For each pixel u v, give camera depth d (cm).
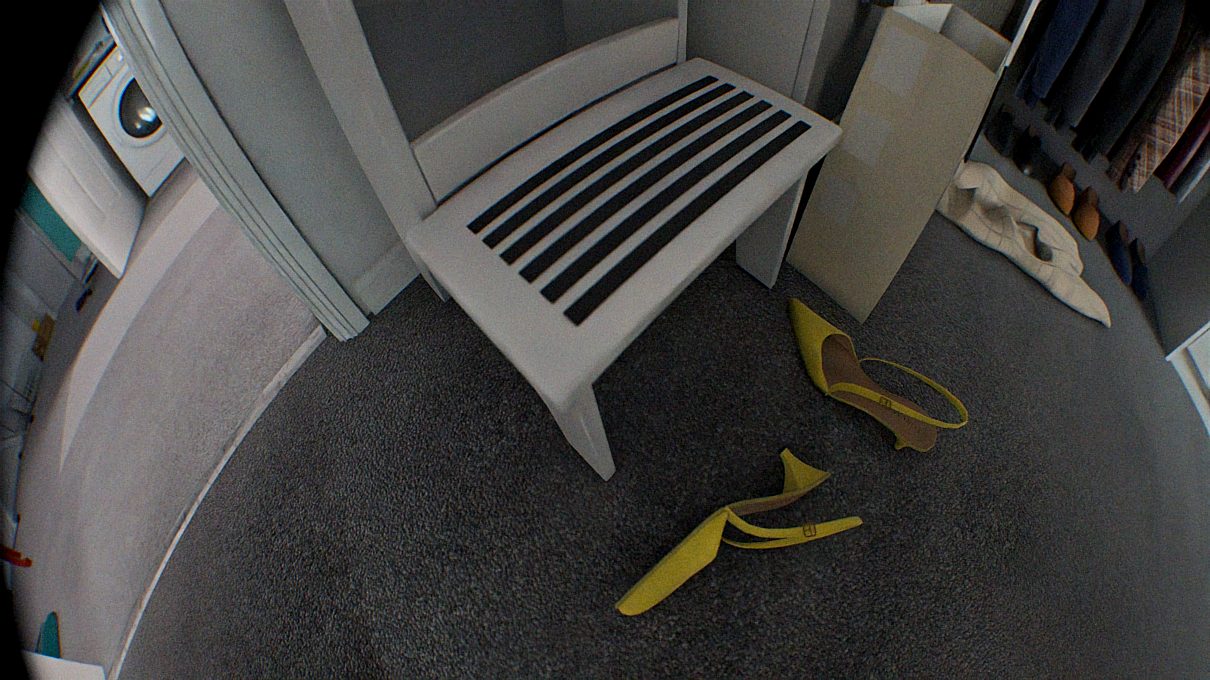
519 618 37.2
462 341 49.6
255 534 38.4
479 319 23.1
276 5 17.4
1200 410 48.0
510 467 43.2
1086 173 79.1
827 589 38.5
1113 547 37.5
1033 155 74.7
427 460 43.3
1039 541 39.2
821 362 45.6
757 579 39.0
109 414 44.4
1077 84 45.9
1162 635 29.4
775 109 33.4
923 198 33.6
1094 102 56.7
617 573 39.2
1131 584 34.6
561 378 21.4
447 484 42.3
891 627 36.6
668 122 31.2
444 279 24.4
